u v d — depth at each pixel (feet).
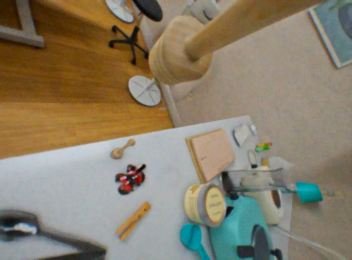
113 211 0.768
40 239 0.564
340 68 2.142
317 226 1.730
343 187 2.265
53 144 2.747
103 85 3.866
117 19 5.047
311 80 2.397
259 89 3.006
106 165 0.817
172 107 5.166
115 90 4.077
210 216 0.961
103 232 0.710
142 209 0.846
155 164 1.050
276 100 2.817
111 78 4.110
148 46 5.590
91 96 3.547
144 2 3.537
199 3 2.240
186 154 1.323
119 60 4.524
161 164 1.088
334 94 2.234
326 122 2.356
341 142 2.272
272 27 2.654
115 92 4.056
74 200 0.672
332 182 2.435
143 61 5.297
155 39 5.264
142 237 0.828
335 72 2.186
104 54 4.204
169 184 1.081
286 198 2.409
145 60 5.393
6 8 2.913
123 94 4.222
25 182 0.584
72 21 3.830
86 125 3.258
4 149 2.303
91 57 3.883
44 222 0.585
